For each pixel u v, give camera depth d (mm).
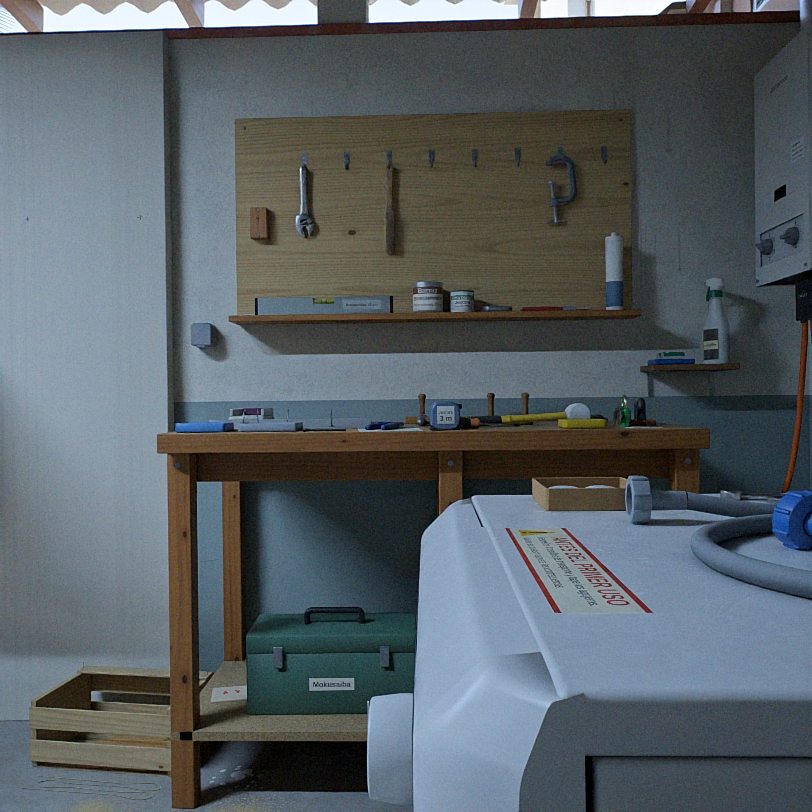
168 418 2382
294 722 1917
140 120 2374
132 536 2383
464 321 2387
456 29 2387
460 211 2384
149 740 2194
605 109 2385
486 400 2402
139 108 2373
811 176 1899
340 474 1911
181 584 1870
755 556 544
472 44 2397
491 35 2395
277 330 2424
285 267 2403
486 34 2396
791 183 1988
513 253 2379
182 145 2430
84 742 2228
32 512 2393
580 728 302
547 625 388
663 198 2380
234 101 2424
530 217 2377
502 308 2290
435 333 2407
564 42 2388
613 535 631
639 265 2384
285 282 2404
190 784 1873
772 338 2372
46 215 2385
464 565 549
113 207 2378
